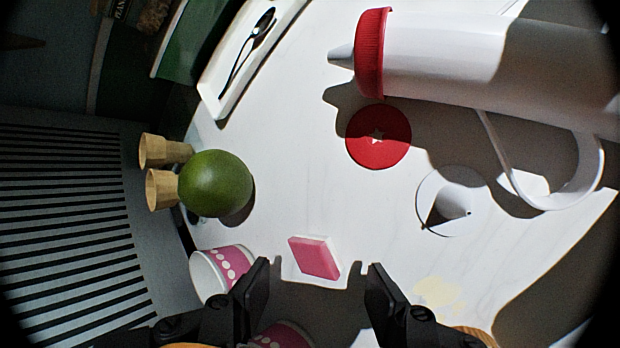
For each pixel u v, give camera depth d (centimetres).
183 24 18.6
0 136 10.2
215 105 22.7
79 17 15.8
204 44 22.6
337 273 12.1
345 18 13.9
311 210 15.3
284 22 16.3
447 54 6.1
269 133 18.1
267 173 18.1
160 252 20.0
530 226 6.9
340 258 13.5
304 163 15.8
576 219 5.2
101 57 20.7
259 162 18.7
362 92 10.0
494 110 6.7
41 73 15.8
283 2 17.4
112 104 27.9
